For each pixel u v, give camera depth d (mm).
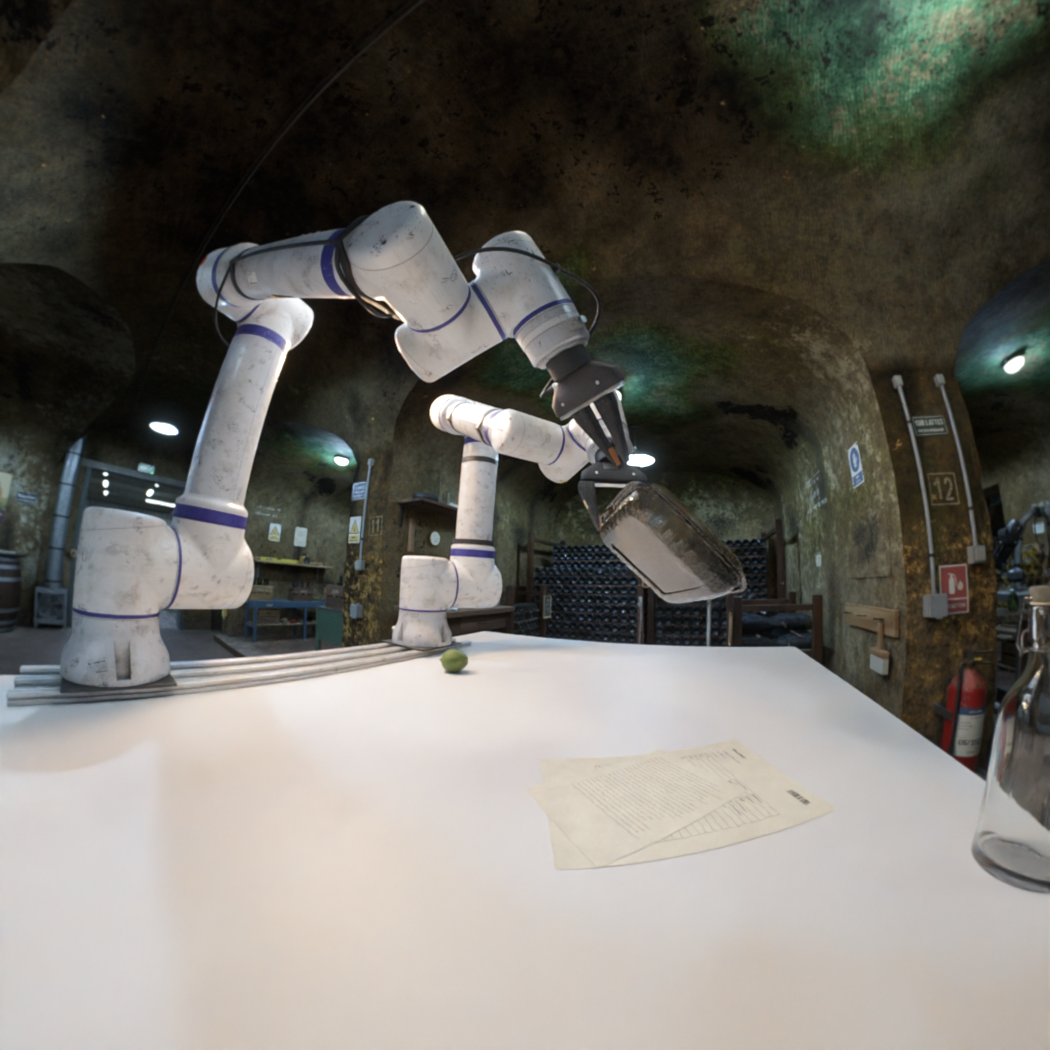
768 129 784
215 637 3755
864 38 375
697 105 784
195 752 285
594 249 1448
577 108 890
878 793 229
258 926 114
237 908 121
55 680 267
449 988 106
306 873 174
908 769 246
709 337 1790
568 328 437
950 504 974
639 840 249
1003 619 932
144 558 404
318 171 1081
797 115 698
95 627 319
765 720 491
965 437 951
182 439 3915
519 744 468
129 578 375
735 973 101
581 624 3676
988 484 2348
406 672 820
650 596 3350
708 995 92
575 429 785
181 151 671
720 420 2754
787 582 3284
